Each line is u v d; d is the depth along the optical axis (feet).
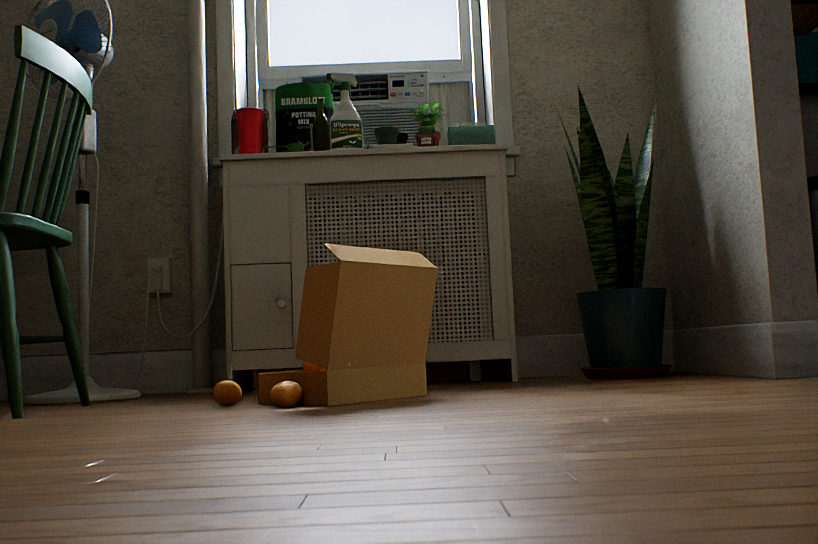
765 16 6.717
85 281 7.810
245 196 8.111
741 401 4.340
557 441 2.902
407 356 6.029
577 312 8.831
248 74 9.754
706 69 7.599
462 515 1.688
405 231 8.336
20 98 5.773
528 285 8.857
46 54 5.936
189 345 8.770
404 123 9.278
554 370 8.738
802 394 4.657
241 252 8.055
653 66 9.109
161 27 9.120
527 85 9.079
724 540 1.389
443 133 9.751
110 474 2.534
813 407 3.811
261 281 8.027
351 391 5.576
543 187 8.965
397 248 8.336
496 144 8.139
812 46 8.942
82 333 7.747
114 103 9.030
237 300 8.007
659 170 8.992
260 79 9.785
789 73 6.670
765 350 6.549
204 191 8.643
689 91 8.053
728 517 1.564
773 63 6.678
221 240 8.688
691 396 4.873
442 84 9.829
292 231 8.079
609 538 1.437
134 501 2.025
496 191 8.131
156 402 6.823
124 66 9.072
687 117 8.137
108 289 8.825
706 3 7.535
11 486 2.368
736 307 7.145
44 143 8.980
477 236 8.907
